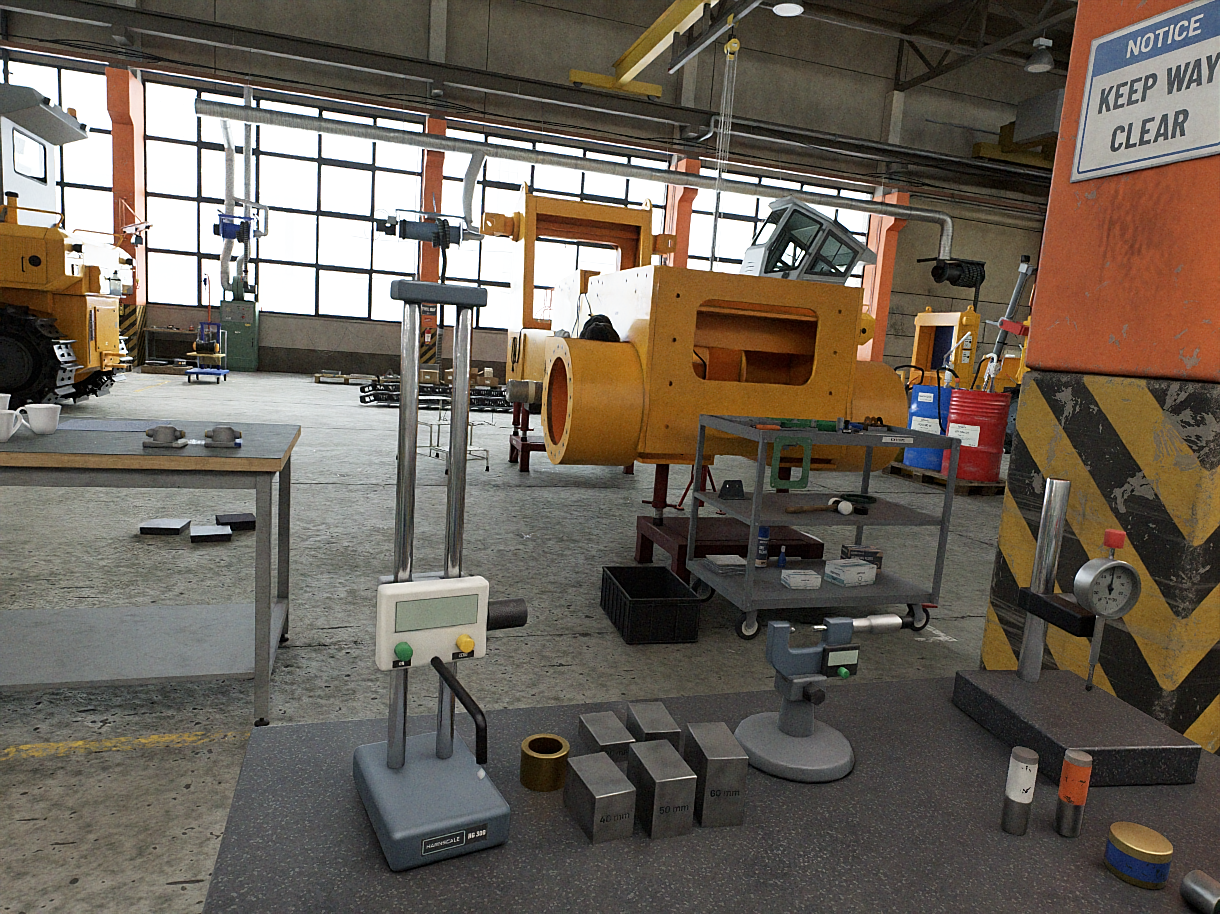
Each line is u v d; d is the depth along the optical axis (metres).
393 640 0.593
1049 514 0.867
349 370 18.382
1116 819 0.700
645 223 7.452
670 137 19.791
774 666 0.746
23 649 2.423
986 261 23.269
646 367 3.983
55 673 2.283
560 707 0.831
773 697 0.895
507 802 0.656
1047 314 1.513
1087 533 1.418
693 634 3.379
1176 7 1.282
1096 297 1.413
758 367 4.898
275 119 15.864
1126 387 1.353
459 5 17.826
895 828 0.661
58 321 8.183
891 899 0.573
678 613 3.345
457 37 17.922
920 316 16.810
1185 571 1.251
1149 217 1.321
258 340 17.644
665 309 3.964
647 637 3.326
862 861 0.614
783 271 14.360
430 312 17.970
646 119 19.534
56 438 2.324
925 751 0.797
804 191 19.664
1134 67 1.349
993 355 8.171
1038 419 1.527
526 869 0.575
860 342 14.455
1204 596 1.260
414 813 0.578
